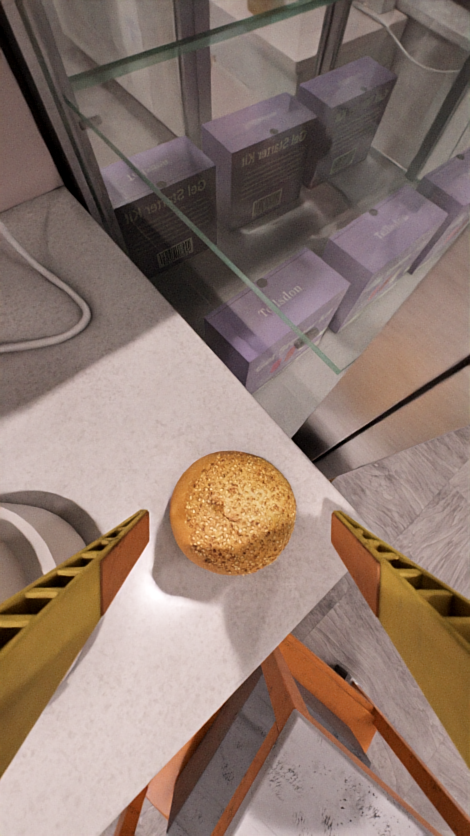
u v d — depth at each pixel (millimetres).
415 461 1054
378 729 609
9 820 143
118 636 169
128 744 155
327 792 268
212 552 159
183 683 164
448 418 108
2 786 147
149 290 248
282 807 263
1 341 224
